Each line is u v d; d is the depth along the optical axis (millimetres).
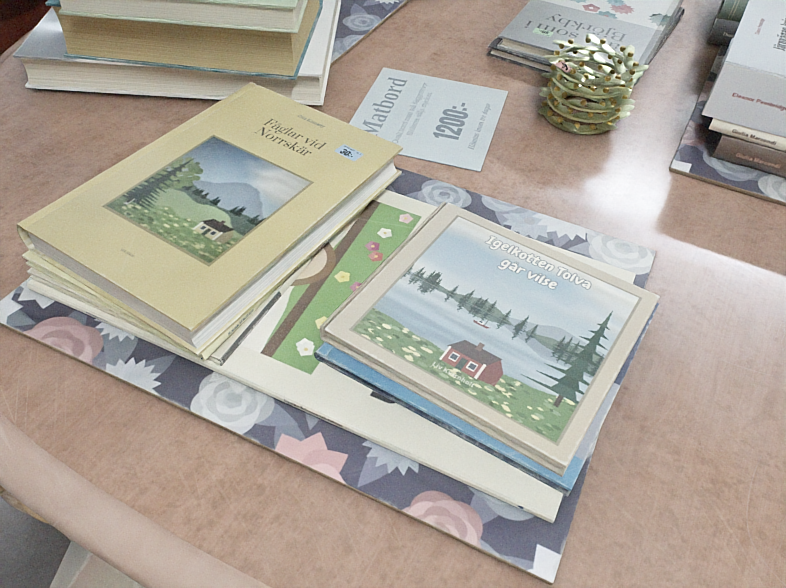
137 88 684
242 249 468
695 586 382
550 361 442
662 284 541
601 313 473
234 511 399
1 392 448
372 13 828
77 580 615
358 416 433
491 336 455
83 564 625
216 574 377
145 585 385
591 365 442
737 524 408
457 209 542
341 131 569
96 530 395
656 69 774
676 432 449
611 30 777
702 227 591
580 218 592
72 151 625
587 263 538
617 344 455
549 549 387
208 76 674
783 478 430
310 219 492
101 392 451
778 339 508
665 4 828
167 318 436
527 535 392
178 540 388
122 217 484
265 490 409
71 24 642
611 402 438
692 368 485
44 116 660
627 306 479
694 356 493
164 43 646
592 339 457
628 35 771
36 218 480
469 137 666
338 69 745
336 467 415
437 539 393
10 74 707
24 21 2011
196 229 479
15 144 628
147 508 398
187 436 431
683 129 693
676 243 575
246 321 472
